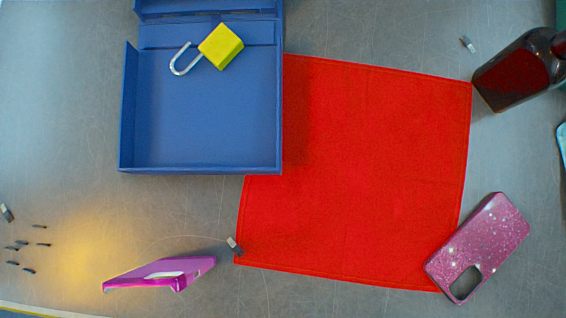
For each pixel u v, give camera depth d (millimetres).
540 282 419
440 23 431
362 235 420
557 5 427
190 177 423
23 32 430
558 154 425
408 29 431
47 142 424
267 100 419
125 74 390
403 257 419
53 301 417
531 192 423
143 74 422
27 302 417
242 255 415
